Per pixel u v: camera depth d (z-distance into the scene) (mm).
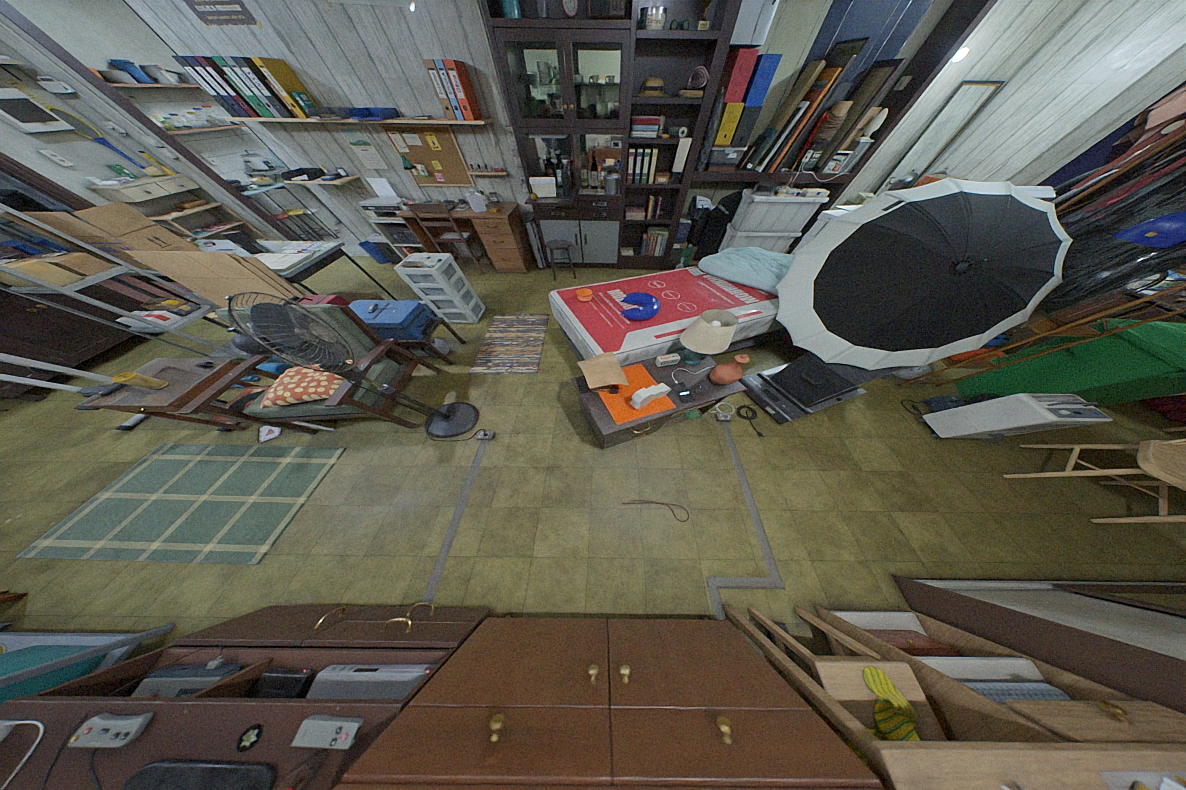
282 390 1252
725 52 1595
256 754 543
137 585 1141
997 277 1046
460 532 1288
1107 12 1504
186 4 1613
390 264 3211
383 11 1629
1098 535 1305
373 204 2470
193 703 587
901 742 489
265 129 2174
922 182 1400
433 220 2854
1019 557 1240
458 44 1748
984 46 1732
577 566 1201
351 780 435
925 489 1449
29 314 1741
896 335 1235
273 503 1366
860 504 1393
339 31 1703
